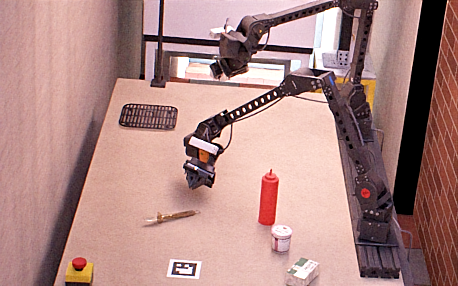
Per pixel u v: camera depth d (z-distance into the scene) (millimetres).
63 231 3550
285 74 6096
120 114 3734
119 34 4837
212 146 3143
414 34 4673
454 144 4224
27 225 2881
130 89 3947
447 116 4399
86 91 3885
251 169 3509
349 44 5393
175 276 2858
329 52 5567
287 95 3053
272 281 2916
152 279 2827
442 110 4512
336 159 3680
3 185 2530
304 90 3016
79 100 3722
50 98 3117
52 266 3358
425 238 4691
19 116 2671
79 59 3648
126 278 2810
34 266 3028
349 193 3381
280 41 4641
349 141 3056
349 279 2989
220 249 3023
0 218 2519
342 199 3419
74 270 2711
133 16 5417
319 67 5346
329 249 3121
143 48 6003
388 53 5429
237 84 6159
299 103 4077
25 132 2766
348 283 2969
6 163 2549
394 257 3062
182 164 3462
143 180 3321
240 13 4549
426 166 4786
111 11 4462
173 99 3925
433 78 4725
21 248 2812
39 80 2915
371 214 3103
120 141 3542
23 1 2608
